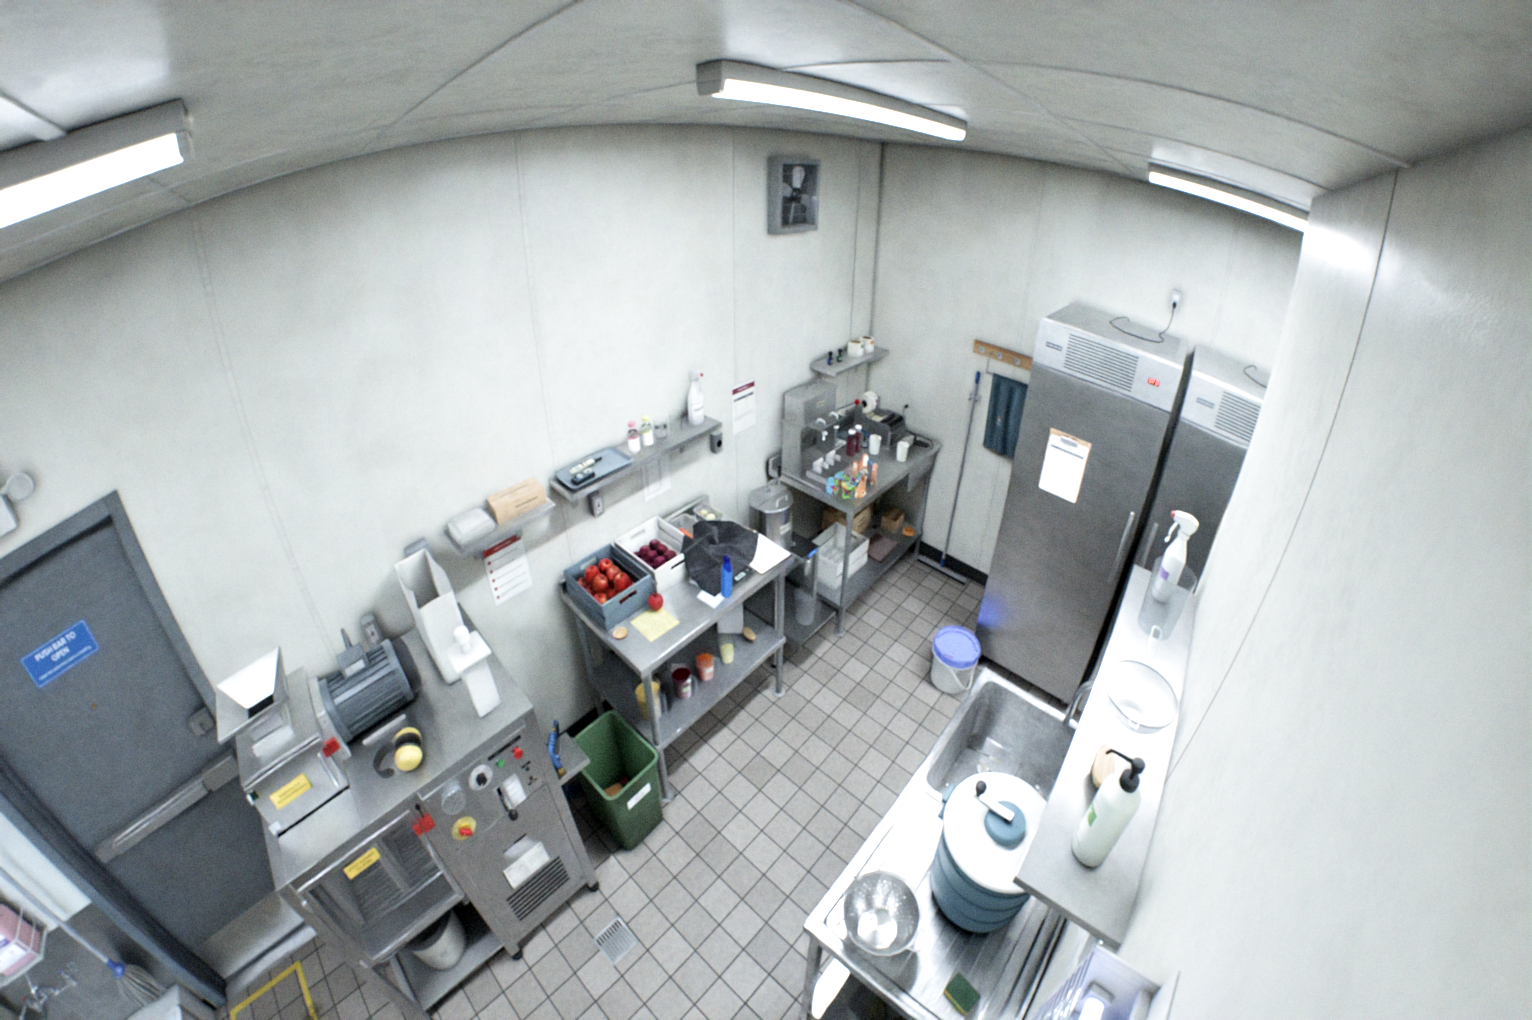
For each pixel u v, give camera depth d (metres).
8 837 0.733
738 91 0.965
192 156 0.372
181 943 1.391
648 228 2.400
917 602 4.155
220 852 1.555
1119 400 2.438
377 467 1.790
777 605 3.119
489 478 2.205
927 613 4.061
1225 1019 0.346
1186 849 0.708
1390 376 0.429
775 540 3.365
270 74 0.391
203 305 1.105
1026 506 3.002
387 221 1.520
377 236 1.512
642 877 2.492
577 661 2.949
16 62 0.120
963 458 3.992
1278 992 0.288
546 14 0.513
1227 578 1.168
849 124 2.325
